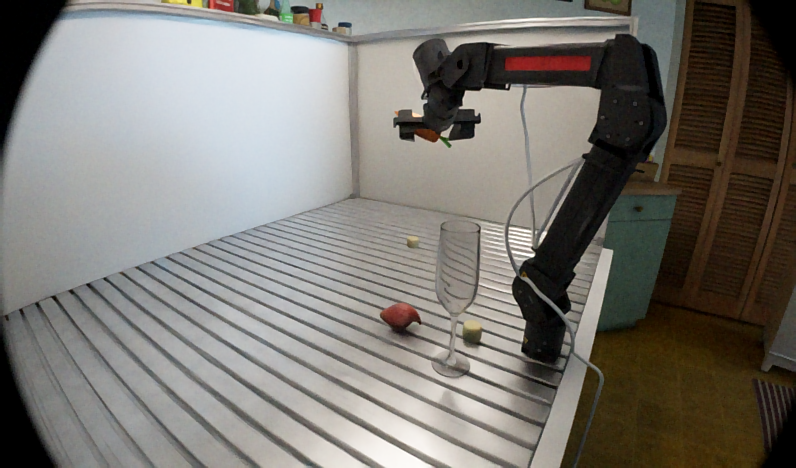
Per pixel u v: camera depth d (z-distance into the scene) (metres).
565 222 0.471
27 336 0.540
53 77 0.598
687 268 2.280
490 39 1.046
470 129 0.717
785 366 1.595
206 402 0.452
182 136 0.871
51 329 0.589
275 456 0.385
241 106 0.994
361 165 1.445
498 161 1.145
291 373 0.514
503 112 1.092
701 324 2.161
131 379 0.479
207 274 0.805
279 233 1.070
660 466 1.250
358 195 1.491
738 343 1.950
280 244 0.997
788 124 1.718
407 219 1.220
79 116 0.665
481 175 1.189
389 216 1.254
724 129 1.938
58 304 0.673
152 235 0.856
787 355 1.583
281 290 0.744
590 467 1.275
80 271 0.726
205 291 0.742
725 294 2.187
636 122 0.370
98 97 0.689
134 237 0.819
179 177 0.887
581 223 0.455
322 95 1.242
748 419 1.403
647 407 1.542
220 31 0.888
